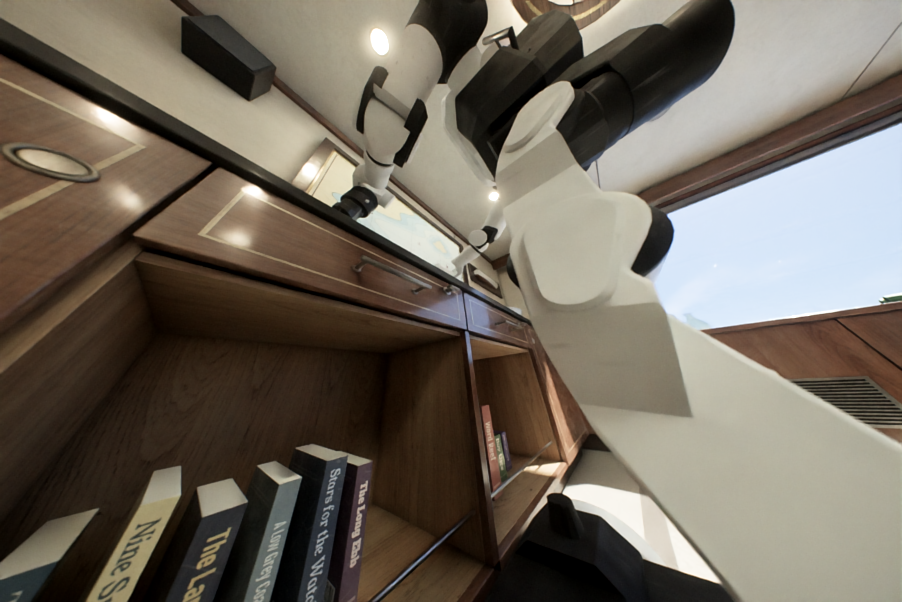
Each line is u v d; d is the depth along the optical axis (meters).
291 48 0.791
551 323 0.156
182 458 0.326
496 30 0.780
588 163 0.350
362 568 0.314
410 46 0.356
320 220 0.319
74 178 0.157
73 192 0.156
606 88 0.277
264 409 0.420
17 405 0.148
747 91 0.998
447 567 0.306
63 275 0.140
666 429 0.123
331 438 0.485
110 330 0.208
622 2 0.738
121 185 0.176
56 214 0.146
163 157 0.205
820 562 0.084
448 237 1.498
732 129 1.152
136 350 0.311
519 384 0.854
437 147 1.149
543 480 0.553
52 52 0.170
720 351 0.123
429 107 0.983
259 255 0.234
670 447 0.120
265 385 0.436
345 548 0.265
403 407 0.555
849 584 0.080
